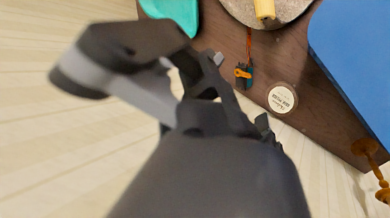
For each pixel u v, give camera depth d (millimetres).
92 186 95
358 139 292
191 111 51
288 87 247
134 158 119
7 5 163
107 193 96
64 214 81
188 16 244
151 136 140
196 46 275
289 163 52
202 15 240
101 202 92
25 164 87
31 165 88
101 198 93
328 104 268
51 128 105
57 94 124
